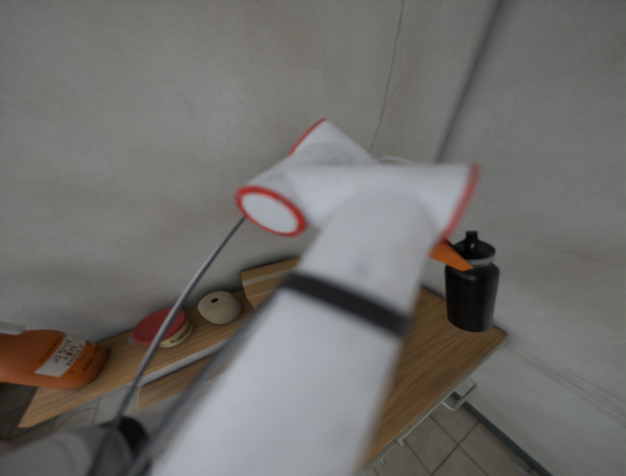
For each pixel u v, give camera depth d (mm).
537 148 396
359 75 314
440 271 734
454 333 636
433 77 381
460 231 602
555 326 517
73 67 187
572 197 389
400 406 479
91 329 372
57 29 172
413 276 102
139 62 204
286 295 102
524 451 818
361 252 99
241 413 70
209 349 611
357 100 338
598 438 560
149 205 289
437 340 619
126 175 255
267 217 192
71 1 167
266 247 454
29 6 160
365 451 416
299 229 186
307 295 90
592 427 559
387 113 383
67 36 176
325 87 302
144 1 183
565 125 356
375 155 436
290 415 66
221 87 246
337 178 145
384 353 83
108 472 146
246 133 290
